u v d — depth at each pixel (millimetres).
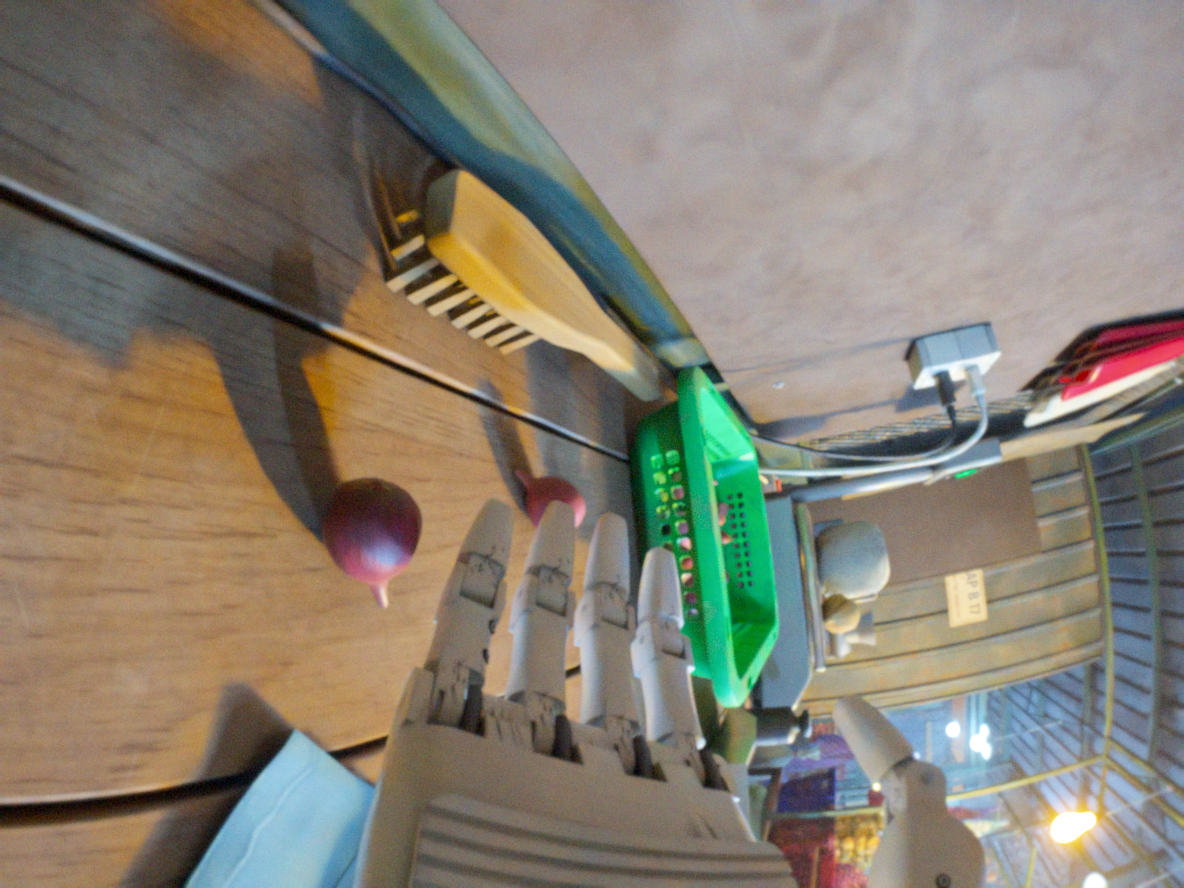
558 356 273
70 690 50
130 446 75
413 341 167
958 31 139
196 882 53
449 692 88
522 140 261
